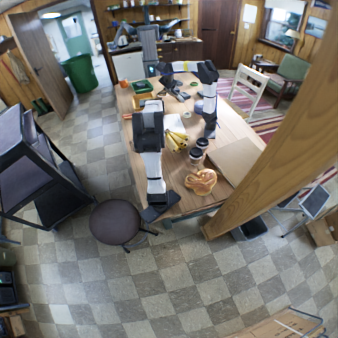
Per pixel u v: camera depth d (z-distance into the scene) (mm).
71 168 1544
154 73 2003
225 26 2333
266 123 2135
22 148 636
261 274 1062
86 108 2522
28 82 2074
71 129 2210
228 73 3194
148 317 891
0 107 1998
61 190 1393
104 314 885
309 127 215
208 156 901
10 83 1965
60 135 2149
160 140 481
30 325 662
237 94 2602
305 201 956
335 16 79
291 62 2005
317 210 904
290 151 275
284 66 2171
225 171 800
